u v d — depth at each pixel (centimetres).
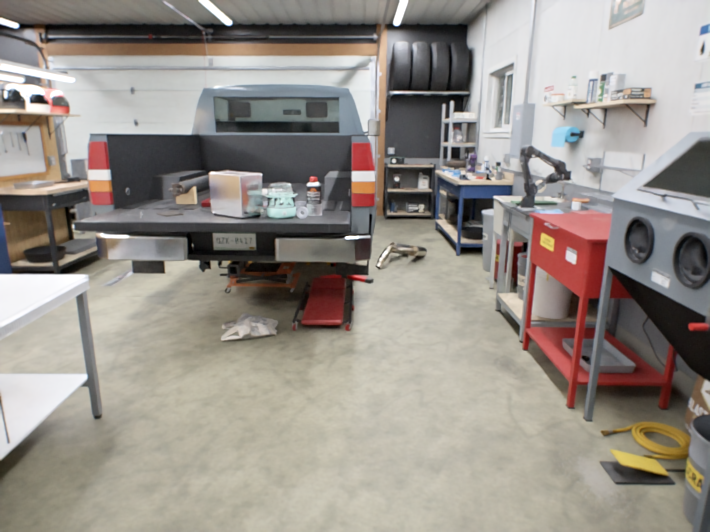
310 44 824.2
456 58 754.7
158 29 826.2
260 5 702.6
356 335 356.8
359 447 228.5
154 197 399.8
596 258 240.2
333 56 829.4
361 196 337.2
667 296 185.4
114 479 206.6
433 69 760.2
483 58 705.4
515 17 567.1
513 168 570.0
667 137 286.4
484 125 697.3
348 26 820.0
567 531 180.3
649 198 199.5
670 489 202.0
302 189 474.2
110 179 340.2
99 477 207.8
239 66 827.9
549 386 285.0
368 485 203.7
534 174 501.9
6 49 838.2
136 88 841.8
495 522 184.4
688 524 183.8
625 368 265.4
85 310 236.1
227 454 223.1
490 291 459.3
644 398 272.3
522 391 279.3
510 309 368.6
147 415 253.9
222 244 350.9
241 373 299.1
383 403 266.2
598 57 369.7
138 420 249.4
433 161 872.5
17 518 185.4
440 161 814.8
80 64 833.8
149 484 203.7
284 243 338.4
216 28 824.3
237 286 471.5
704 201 170.3
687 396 267.3
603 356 286.5
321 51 826.7
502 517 186.8
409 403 266.3
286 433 239.0
